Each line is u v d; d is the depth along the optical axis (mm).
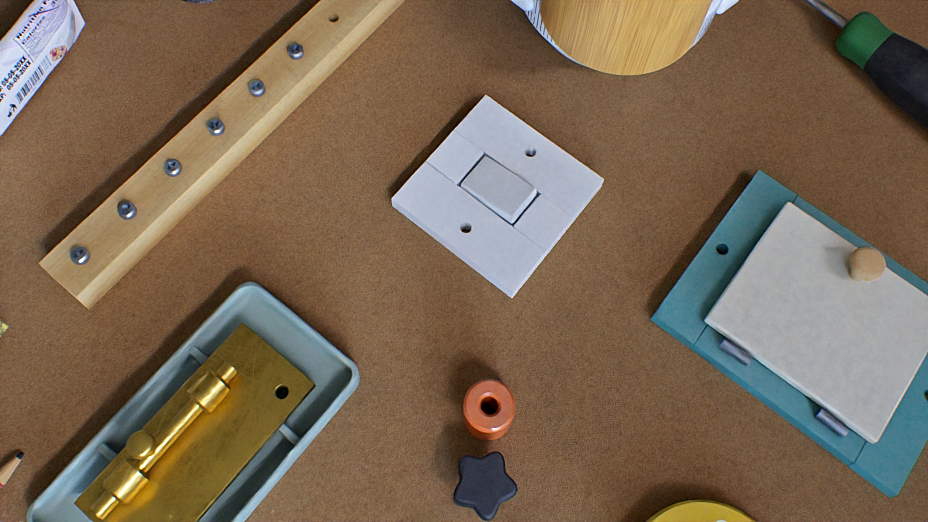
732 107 509
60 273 432
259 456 416
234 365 421
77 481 407
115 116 489
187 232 463
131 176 454
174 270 454
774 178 492
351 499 412
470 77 510
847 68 524
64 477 399
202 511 394
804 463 429
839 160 498
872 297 450
